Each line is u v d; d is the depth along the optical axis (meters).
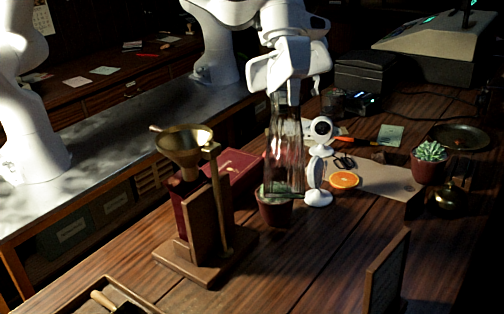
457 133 1.258
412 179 1.077
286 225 0.958
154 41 2.423
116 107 1.570
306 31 0.820
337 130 1.328
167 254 0.877
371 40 2.793
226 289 0.811
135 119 1.469
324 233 0.927
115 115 1.509
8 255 0.990
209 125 1.459
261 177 1.122
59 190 1.119
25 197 1.102
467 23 1.491
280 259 0.869
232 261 0.854
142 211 2.388
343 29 2.876
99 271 0.873
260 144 1.285
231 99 1.564
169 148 0.802
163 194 2.494
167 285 0.829
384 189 1.049
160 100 1.600
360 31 2.810
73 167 1.217
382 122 1.356
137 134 1.369
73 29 2.202
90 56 2.264
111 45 2.409
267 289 0.804
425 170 1.018
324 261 0.856
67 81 1.941
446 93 1.514
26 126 1.090
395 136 1.269
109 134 1.383
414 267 0.827
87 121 1.480
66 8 2.143
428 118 1.346
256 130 3.222
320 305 0.765
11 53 1.010
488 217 0.938
